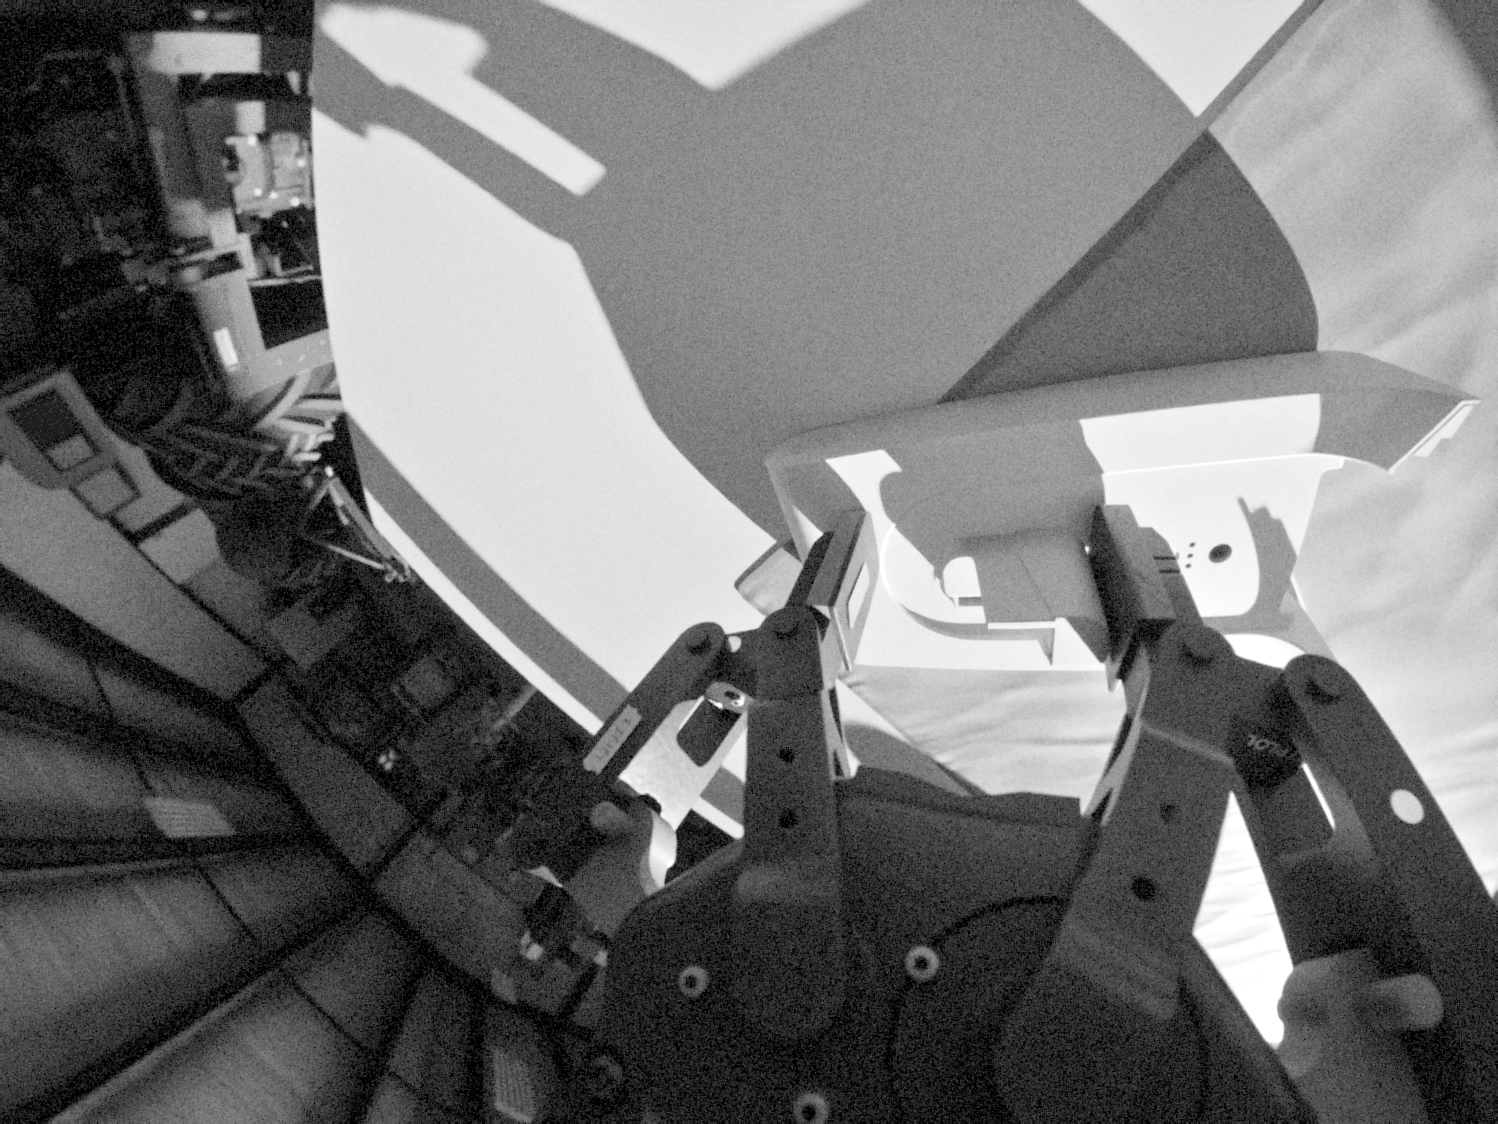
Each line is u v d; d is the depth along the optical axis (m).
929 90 0.070
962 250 0.090
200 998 1.265
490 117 0.112
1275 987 0.214
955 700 0.181
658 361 0.150
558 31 0.087
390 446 0.300
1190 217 0.060
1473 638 0.052
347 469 3.154
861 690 0.206
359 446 0.338
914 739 0.211
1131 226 0.068
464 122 0.116
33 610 1.765
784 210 0.102
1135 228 0.068
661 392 0.157
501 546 0.296
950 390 0.112
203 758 3.690
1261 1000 0.243
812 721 0.059
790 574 0.181
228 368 0.647
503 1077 2.541
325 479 2.284
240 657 5.303
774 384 0.136
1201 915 0.195
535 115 0.107
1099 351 0.087
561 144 0.112
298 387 0.958
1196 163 0.053
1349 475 0.064
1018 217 0.080
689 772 0.081
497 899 6.527
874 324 0.111
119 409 0.617
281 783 5.364
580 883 0.060
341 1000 2.675
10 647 1.369
